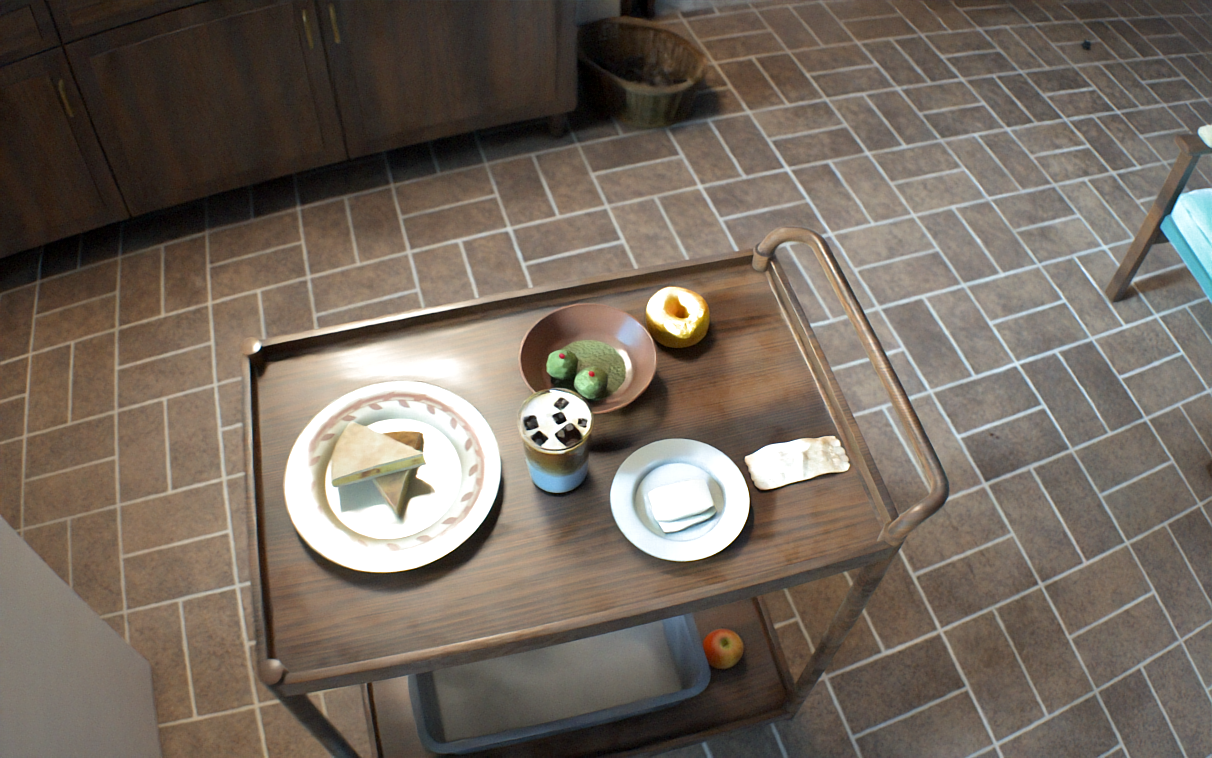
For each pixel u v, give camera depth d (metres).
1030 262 2.422
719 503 1.089
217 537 1.888
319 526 1.046
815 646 1.777
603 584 1.033
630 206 2.506
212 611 1.785
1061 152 2.725
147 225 2.457
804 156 2.650
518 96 2.453
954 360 2.212
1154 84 3.022
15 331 2.219
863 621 1.808
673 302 1.241
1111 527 1.928
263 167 2.347
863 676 1.736
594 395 1.144
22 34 1.782
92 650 1.428
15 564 1.221
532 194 2.529
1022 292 2.354
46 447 2.004
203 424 2.061
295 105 2.234
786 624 1.806
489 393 1.187
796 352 1.235
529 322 1.258
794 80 2.877
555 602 1.019
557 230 2.447
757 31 3.044
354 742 1.639
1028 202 2.571
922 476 2.014
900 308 2.308
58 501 1.918
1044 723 1.659
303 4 2.033
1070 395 2.152
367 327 1.226
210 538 1.886
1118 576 1.853
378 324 1.227
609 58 2.855
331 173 2.579
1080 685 1.704
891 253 2.424
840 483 1.115
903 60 2.979
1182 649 1.736
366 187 2.543
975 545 1.909
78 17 1.817
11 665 1.107
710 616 1.684
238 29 2.013
